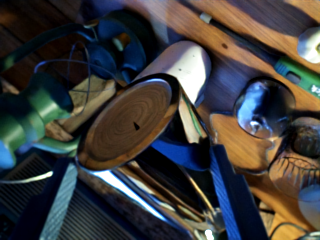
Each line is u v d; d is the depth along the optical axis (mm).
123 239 498
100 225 496
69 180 219
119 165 208
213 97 563
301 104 487
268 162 573
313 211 553
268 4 432
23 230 167
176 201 242
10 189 472
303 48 397
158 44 561
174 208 246
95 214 503
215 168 229
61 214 199
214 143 278
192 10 493
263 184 617
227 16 470
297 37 436
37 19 868
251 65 493
